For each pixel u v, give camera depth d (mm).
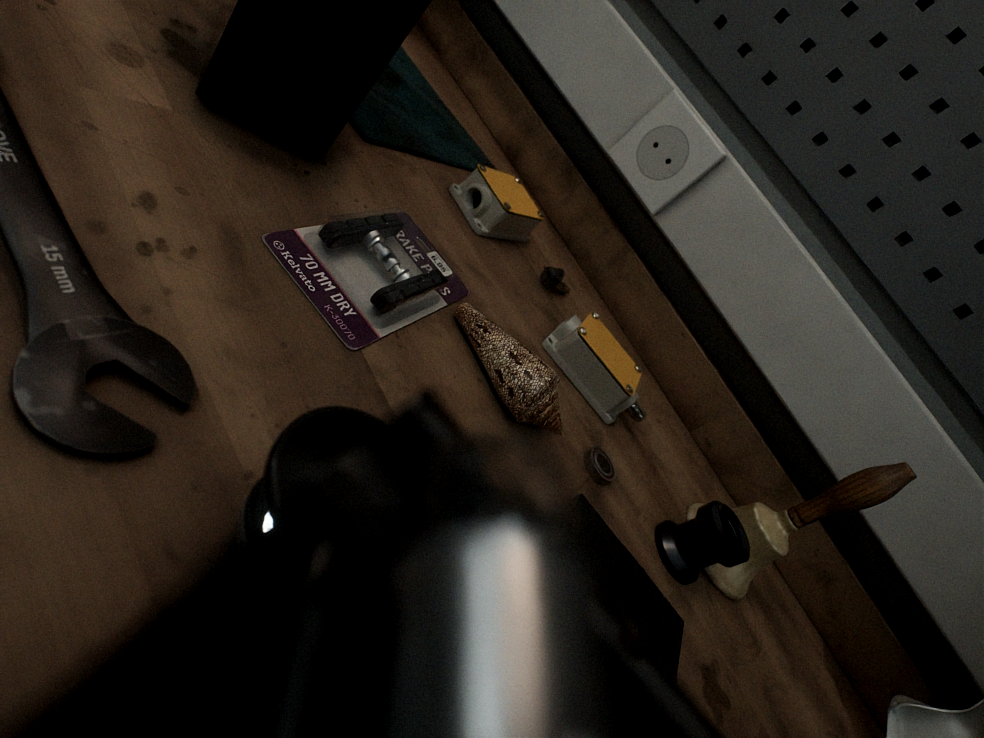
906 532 423
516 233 487
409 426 61
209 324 219
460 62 651
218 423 198
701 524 355
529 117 607
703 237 486
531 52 562
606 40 514
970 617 405
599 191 593
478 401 321
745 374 529
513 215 452
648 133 494
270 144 317
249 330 231
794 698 393
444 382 308
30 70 225
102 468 163
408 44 610
